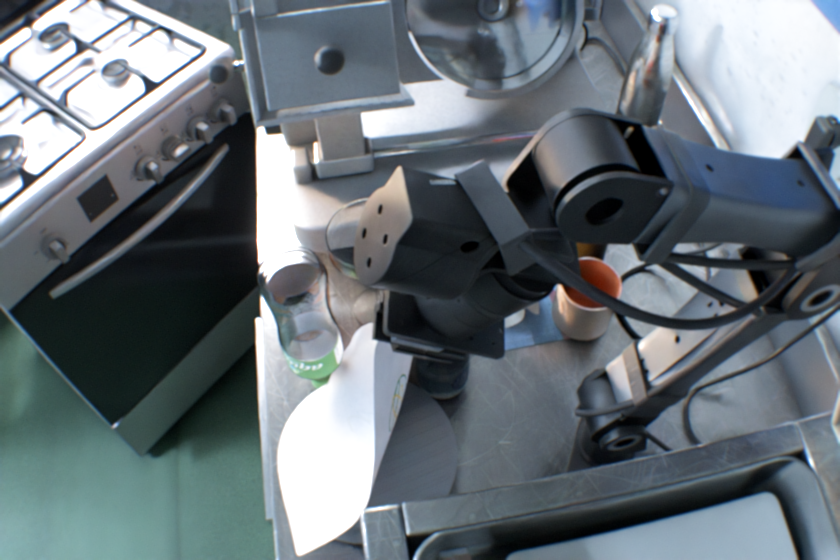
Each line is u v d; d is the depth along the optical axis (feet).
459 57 3.201
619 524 1.875
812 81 2.382
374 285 1.321
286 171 3.218
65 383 6.071
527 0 3.119
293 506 2.421
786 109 2.601
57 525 5.286
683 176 1.258
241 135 4.429
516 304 1.441
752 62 2.783
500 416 2.718
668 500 1.750
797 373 2.671
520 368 2.838
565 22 3.157
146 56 4.099
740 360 2.814
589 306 2.991
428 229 1.238
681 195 1.239
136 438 5.142
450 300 1.532
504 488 1.662
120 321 4.356
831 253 1.420
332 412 2.546
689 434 2.616
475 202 1.310
